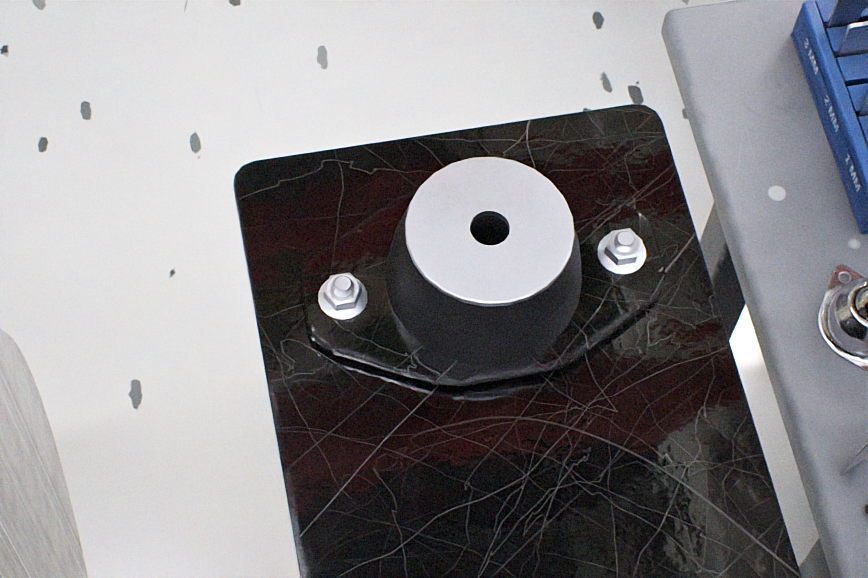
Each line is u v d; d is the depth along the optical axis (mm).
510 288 754
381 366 787
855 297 1013
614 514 765
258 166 840
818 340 1030
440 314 766
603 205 826
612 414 787
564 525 762
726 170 1081
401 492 767
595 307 802
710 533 763
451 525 761
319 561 752
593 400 790
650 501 768
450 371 785
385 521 761
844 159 1067
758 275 1048
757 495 771
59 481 1052
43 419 1020
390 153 845
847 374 1020
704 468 776
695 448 780
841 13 1078
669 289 816
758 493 772
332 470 771
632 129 856
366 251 811
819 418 1007
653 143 852
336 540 756
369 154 845
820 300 1042
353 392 788
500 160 783
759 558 758
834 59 1077
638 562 756
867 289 1010
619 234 802
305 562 751
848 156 1059
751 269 1051
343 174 839
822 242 1060
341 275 790
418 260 759
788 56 1121
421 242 763
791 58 1120
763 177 1079
